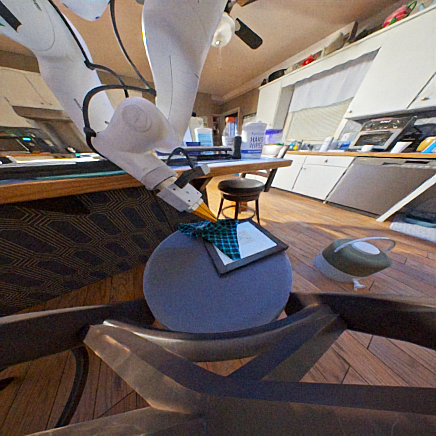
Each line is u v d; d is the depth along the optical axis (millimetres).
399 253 1010
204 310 225
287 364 84
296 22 1295
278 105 2064
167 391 67
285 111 2205
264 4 1129
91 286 791
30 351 100
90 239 629
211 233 381
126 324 159
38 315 107
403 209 1618
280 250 332
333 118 1803
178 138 267
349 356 517
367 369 487
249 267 302
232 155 649
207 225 345
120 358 93
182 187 265
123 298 726
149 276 288
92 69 247
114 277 844
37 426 392
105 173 290
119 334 125
